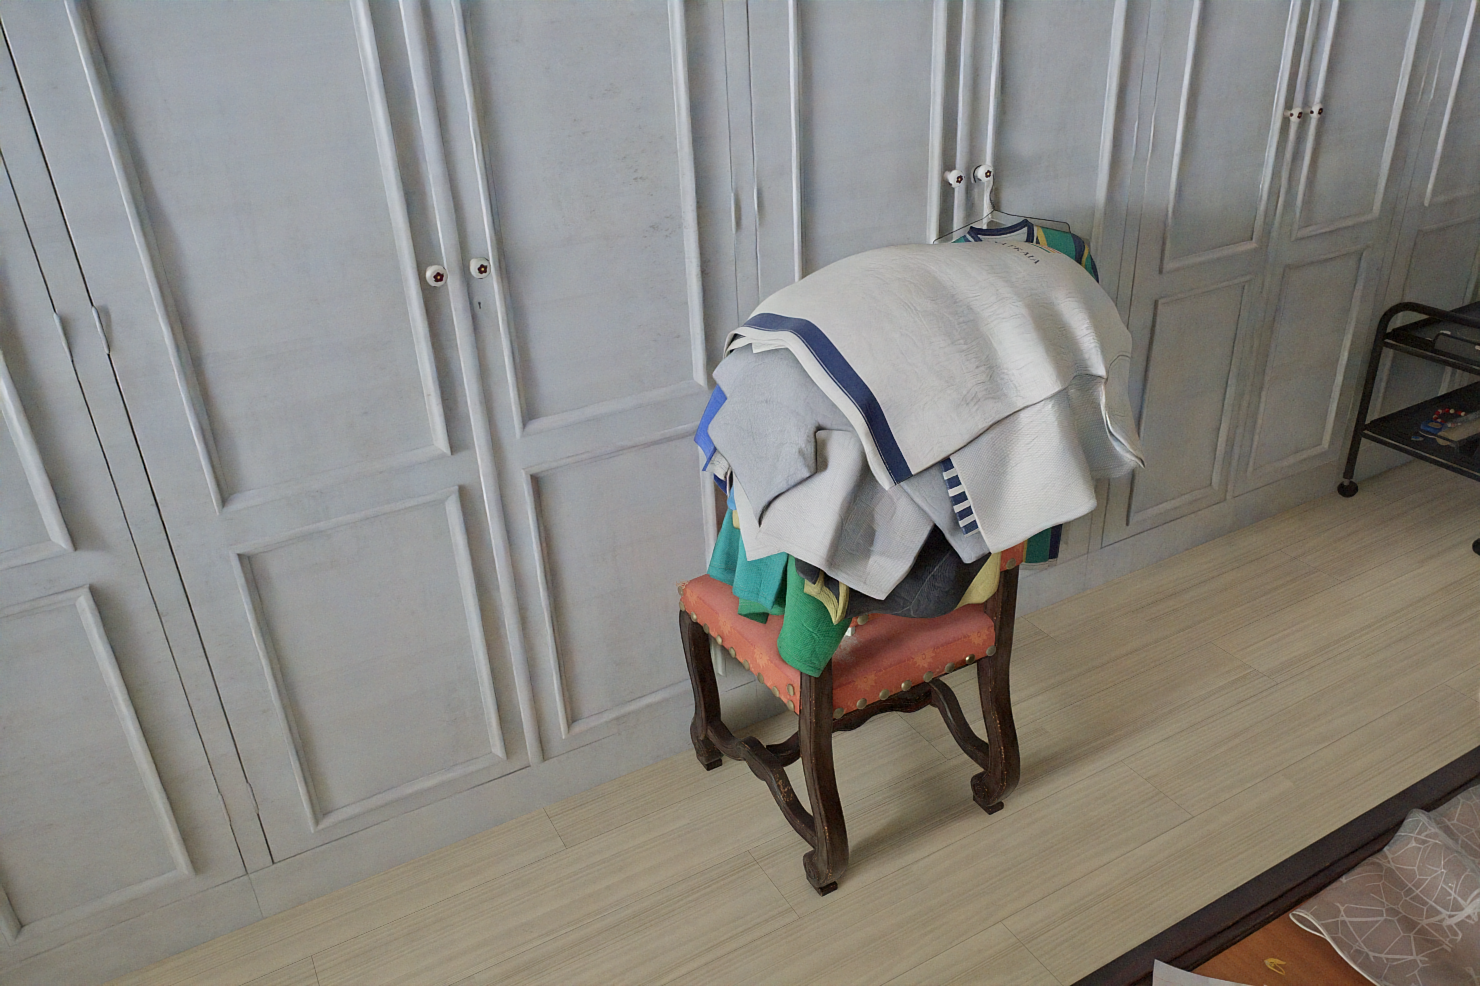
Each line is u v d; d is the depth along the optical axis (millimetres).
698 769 2420
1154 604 2886
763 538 1570
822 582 1609
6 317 1533
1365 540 3111
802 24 1936
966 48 2109
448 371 1869
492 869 2196
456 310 1828
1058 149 2323
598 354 1992
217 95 1553
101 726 1818
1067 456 1606
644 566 2223
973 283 1598
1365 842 1720
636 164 1888
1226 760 2368
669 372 2077
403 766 2130
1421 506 3260
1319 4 2517
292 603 1895
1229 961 1564
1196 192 2572
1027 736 2464
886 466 1550
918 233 2232
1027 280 1621
